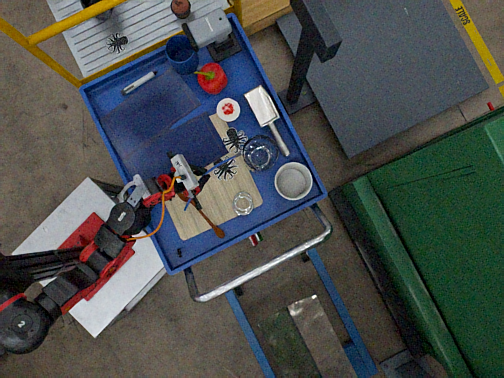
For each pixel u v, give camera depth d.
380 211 1.590
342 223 2.163
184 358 2.121
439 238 1.252
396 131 2.129
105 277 1.097
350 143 2.125
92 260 1.084
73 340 2.129
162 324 2.133
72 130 2.203
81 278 1.068
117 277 1.680
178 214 1.289
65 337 2.130
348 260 2.152
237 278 1.170
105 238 1.075
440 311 1.575
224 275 2.149
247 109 1.314
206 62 1.324
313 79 2.149
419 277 1.572
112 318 1.669
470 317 1.319
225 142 1.303
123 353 2.124
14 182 2.185
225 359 2.120
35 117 2.209
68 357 2.123
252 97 1.288
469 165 0.890
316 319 1.664
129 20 1.503
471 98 2.208
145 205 1.076
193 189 1.169
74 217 1.697
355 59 2.155
